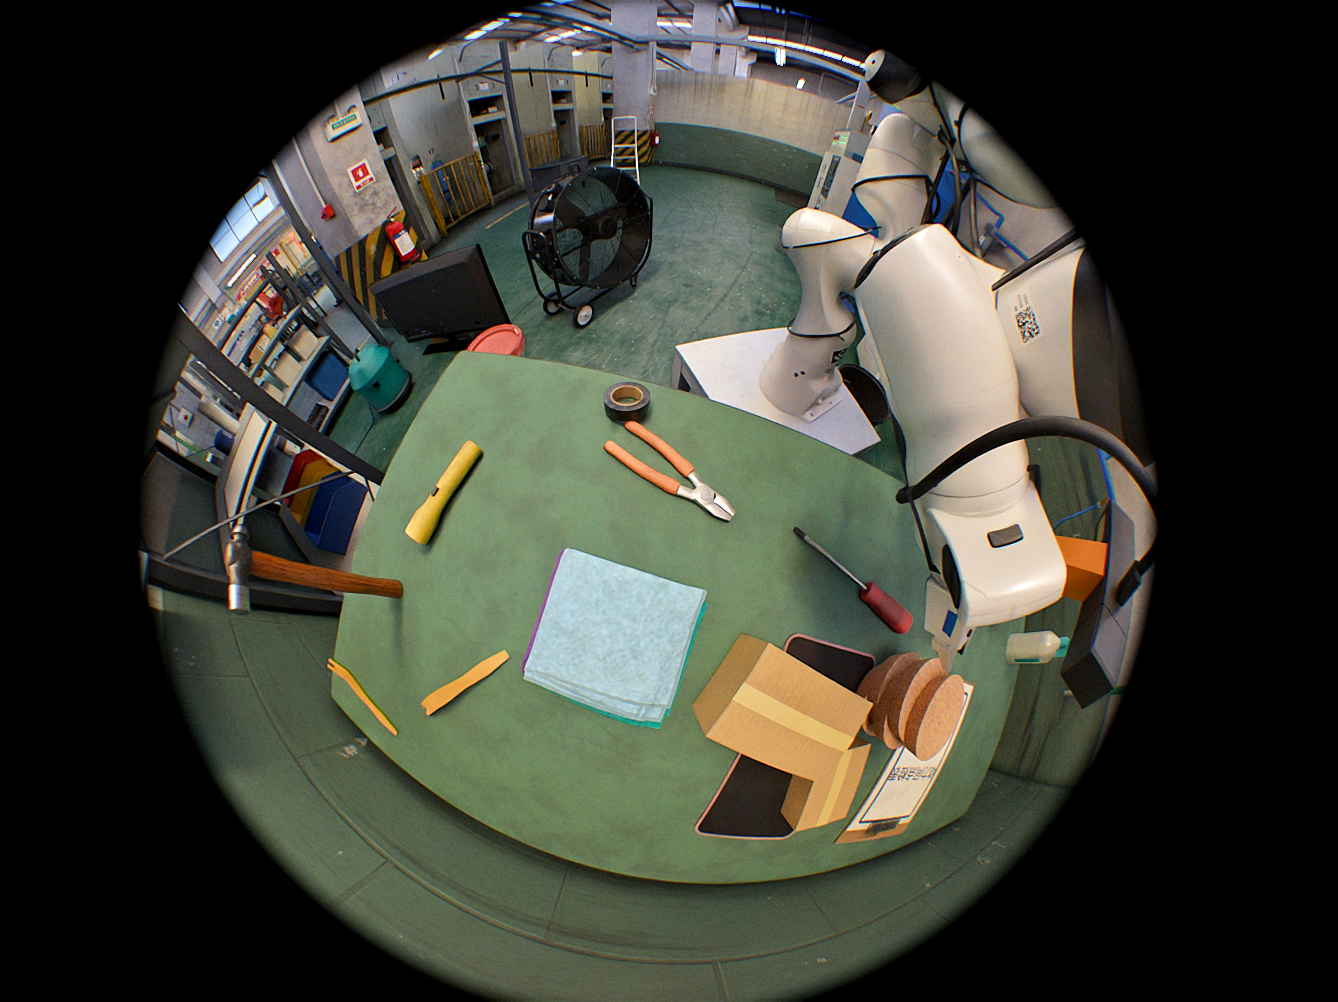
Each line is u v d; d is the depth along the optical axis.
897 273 0.068
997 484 0.068
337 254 0.759
